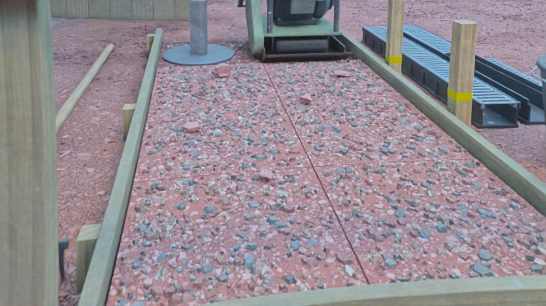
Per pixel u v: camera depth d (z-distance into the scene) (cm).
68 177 124.4
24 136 56.5
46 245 59.2
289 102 155.1
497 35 270.5
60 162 131.7
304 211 100.2
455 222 99.1
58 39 251.4
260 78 175.6
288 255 87.9
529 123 158.4
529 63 222.0
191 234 93.4
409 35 233.3
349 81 174.5
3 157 56.5
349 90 165.0
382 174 114.4
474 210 102.7
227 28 276.8
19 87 55.4
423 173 115.8
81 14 291.9
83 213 110.4
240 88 166.3
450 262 88.4
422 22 298.4
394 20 180.0
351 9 335.1
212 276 83.4
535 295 78.7
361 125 139.9
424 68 185.2
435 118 143.1
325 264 86.0
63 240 89.8
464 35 136.2
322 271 84.9
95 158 133.3
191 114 145.0
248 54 212.9
